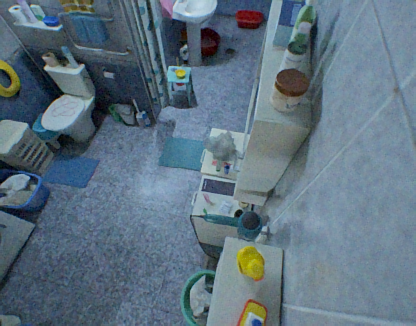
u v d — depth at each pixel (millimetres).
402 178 246
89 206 2329
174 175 2522
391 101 289
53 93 2775
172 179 2497
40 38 2174
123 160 2611
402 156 252
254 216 803
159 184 2464
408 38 280
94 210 2308
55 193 2395
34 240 2153
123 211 2307
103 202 2352
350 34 455
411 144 242
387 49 324
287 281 550
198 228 1678
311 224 469
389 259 242
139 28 1870
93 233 2194
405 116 261
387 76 307
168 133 2815
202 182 1538
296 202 597
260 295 568
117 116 2809
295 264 517
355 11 452
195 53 3304
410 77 264
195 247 2141
